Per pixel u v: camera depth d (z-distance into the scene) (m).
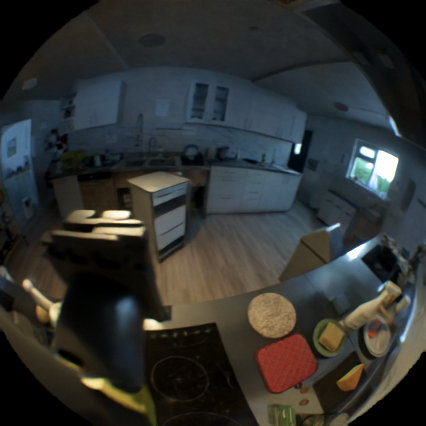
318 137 3.169
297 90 1.789
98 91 1.214
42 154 1.568
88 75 1.020
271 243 2.195
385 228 1.613
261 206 2.846
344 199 2.435
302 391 0.176
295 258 1.362
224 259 1.815
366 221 2.060
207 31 0.692
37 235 1.274
